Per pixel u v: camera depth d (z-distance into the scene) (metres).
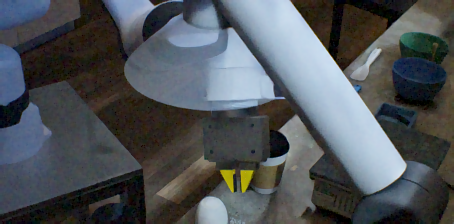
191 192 2.326
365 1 2.428
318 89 0.438
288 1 0.445
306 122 0.456
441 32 1.603
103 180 1.095
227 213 0.934
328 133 0.446
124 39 0.844
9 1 0.962
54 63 3.234
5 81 1.041
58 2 3.347
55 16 3.369
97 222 0.629
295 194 0.980
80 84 3.037
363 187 0.452
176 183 2.371
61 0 3.362
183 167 2.464
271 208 0.948
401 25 1.632
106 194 1.119
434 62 1.339
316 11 4.022
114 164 1.139
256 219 0.924
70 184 1.079
